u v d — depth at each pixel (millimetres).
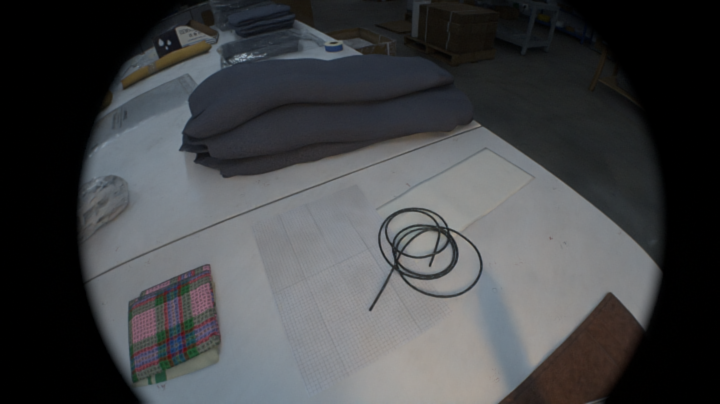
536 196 466
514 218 434
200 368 295
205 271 376
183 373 290
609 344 287
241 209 473
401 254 397
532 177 499
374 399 276
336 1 7451
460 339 315
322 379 291
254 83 466
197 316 328
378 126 535
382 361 303
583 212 437
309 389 284
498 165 525
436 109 566
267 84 461
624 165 1884
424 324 329
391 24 4749
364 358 305
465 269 377
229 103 442
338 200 477
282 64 569
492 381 281
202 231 443
